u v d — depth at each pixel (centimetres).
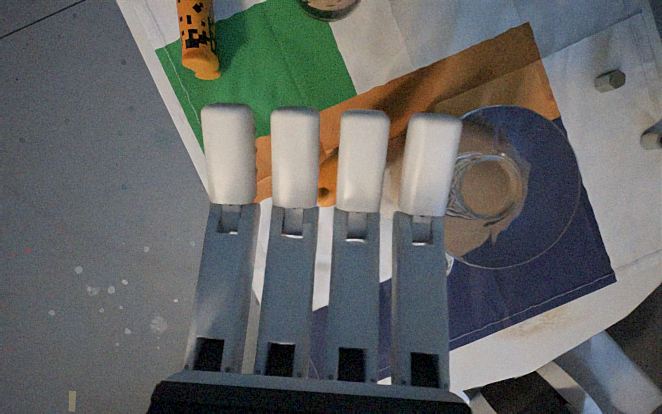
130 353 119.1
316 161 9.8
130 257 115.3
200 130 27.5
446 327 9.5
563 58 27.6
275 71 27.1
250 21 26.7
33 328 117.2
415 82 27.5
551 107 28.0
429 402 7.7
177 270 116.2
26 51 107.3
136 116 110.3
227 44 26.8
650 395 84.2
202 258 10.1
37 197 112.4
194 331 9.5
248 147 9.7
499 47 27.4
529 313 29.9
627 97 28.1
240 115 9.2
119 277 116.0
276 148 9.5
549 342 30.4
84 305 116.8
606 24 27.4
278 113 9.2
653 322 122.7
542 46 27.4
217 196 10.2
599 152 28.5
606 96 28.0
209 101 27.3
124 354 119.0
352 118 9.1
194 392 7.6
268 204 28.3
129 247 115.0
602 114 28.2
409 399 7.7
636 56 27.7
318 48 27.0
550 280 29.6
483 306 29.8
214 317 9.6
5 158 110.8
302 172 9.7
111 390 120.4
